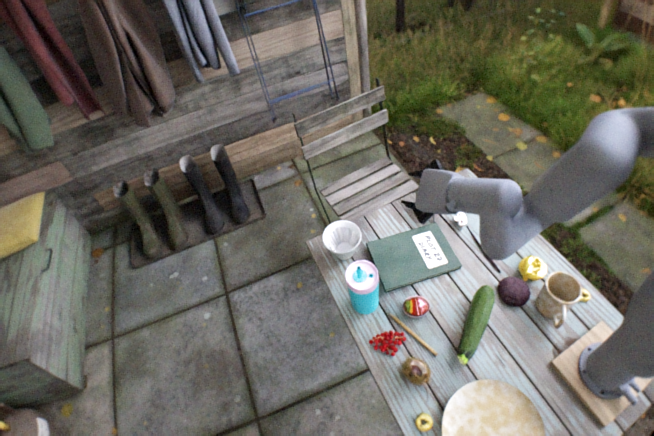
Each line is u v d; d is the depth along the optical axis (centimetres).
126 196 189.7
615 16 261.4
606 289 149.3
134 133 188.5
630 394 62.0
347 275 84.3
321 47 198.8
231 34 176.9
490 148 223.7
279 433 131.1
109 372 156.0
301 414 135.2
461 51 284.1
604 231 169.7
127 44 144.8
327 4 185.5
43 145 152.7
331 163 235.3
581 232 171.8
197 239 206.0
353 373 143.8
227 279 184.5
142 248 206.9
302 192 220.6
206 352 158.4
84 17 133.9
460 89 273.3
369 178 157.9
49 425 128.4
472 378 75.8
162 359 158.2
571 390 69.8
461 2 374.1
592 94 239.3
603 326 76.4
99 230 216.7
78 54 155.4
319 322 161.6
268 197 221.8
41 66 140.6
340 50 204.3
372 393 137.2
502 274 92.1
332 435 128.3
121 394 148.1
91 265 203.1
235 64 167.0
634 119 49.2
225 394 144.2
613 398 64.7
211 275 187.6
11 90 137.1
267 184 230.2
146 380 151.8
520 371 74.8
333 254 104.5
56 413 143.3
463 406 71.5
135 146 193.1
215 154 208.0
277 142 227.2
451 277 94.1
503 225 66.3
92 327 173.9
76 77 157.6
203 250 200.1
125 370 156.0
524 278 90.1
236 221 208.8
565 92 252.2
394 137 245.0
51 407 145.4
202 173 220.5
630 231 166.7
